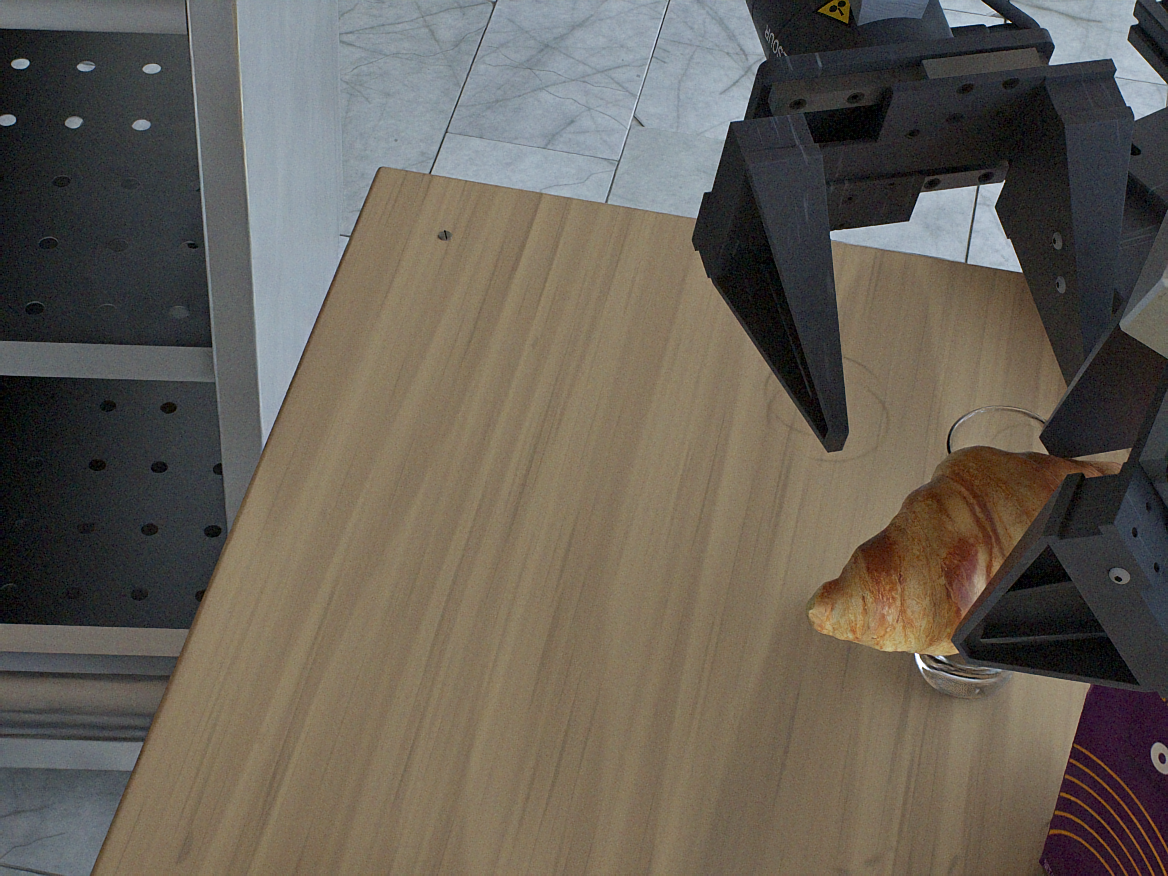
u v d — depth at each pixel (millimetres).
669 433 1354
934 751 1221
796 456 1346
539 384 1374
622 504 1319
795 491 1330
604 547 1299
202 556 2152
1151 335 724
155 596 2122
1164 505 771
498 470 1331
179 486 2204
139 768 1197
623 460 1340
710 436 1353
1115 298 1388
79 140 2035
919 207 2712
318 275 2302
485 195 1474
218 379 1807
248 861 1165
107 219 1975
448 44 2864
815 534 1310
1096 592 771
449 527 1304
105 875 1157
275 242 1891
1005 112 907
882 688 1246
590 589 1280
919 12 908
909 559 855
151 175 2011
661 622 1268
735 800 1198
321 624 1259
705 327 1408
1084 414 885
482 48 2861
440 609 1268
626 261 1441
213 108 1645
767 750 1218
